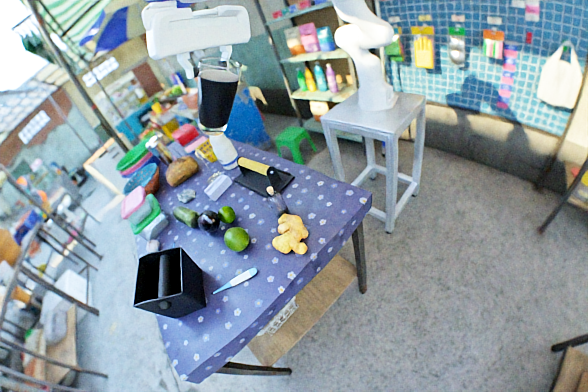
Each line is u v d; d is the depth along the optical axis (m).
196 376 0.368
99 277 1.866
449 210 1.163
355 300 1.032
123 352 1.152
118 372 1.033
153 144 0.950
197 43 0.295
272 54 2.223
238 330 0.403
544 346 0.437
